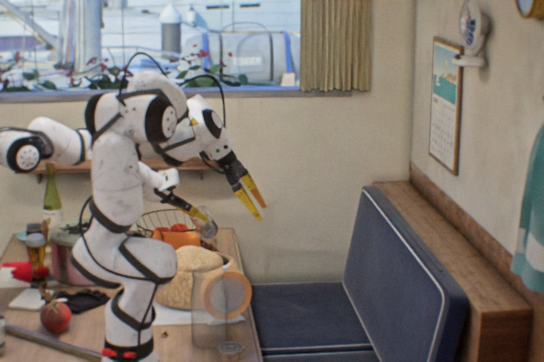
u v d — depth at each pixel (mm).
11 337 2387
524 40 2230
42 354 2291
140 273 1921
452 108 2828
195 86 3394
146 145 3224
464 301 2279
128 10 11156
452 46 2802
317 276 3528
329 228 3478
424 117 3216
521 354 2251
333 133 3375
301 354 2858
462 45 2730
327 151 3392
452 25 2837
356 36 3243
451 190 2914
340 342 2947
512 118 2342
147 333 2008
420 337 2434
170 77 6056
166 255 1928
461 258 2586
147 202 3366
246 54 5802
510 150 2365
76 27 5773
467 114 2724
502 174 2433
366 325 2998
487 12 2499
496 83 2455
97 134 1885
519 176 2305
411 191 3305
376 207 3093
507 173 2393
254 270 3490
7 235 3337
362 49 3256
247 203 2416
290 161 3386
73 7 5759
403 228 2820
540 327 2171
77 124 3253
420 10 3211
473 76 2652
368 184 3447
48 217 3116
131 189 1879
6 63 6464
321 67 3254
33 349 2319
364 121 3376
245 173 2481
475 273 2464
